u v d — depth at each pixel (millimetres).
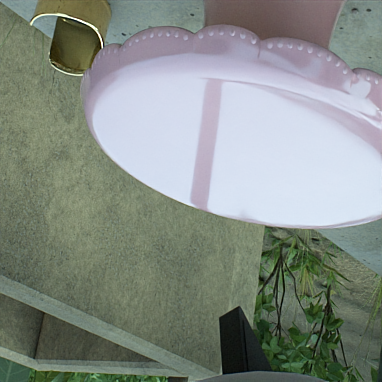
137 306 2373
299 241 3693
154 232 2468
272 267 3996
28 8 637
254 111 402
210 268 2633
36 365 3113
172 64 383
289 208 500
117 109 430
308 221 512
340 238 924
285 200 490
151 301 2417
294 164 445
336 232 910
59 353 2991
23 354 3057
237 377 116
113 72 405
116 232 2353
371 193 457
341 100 378
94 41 628
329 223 508
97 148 2345
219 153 452
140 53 391
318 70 372
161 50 384
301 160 439
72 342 2964
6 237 2073
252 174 467
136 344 2385
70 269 2210
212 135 434
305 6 454
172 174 491
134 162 487
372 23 560
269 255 3942
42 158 2194
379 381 870
